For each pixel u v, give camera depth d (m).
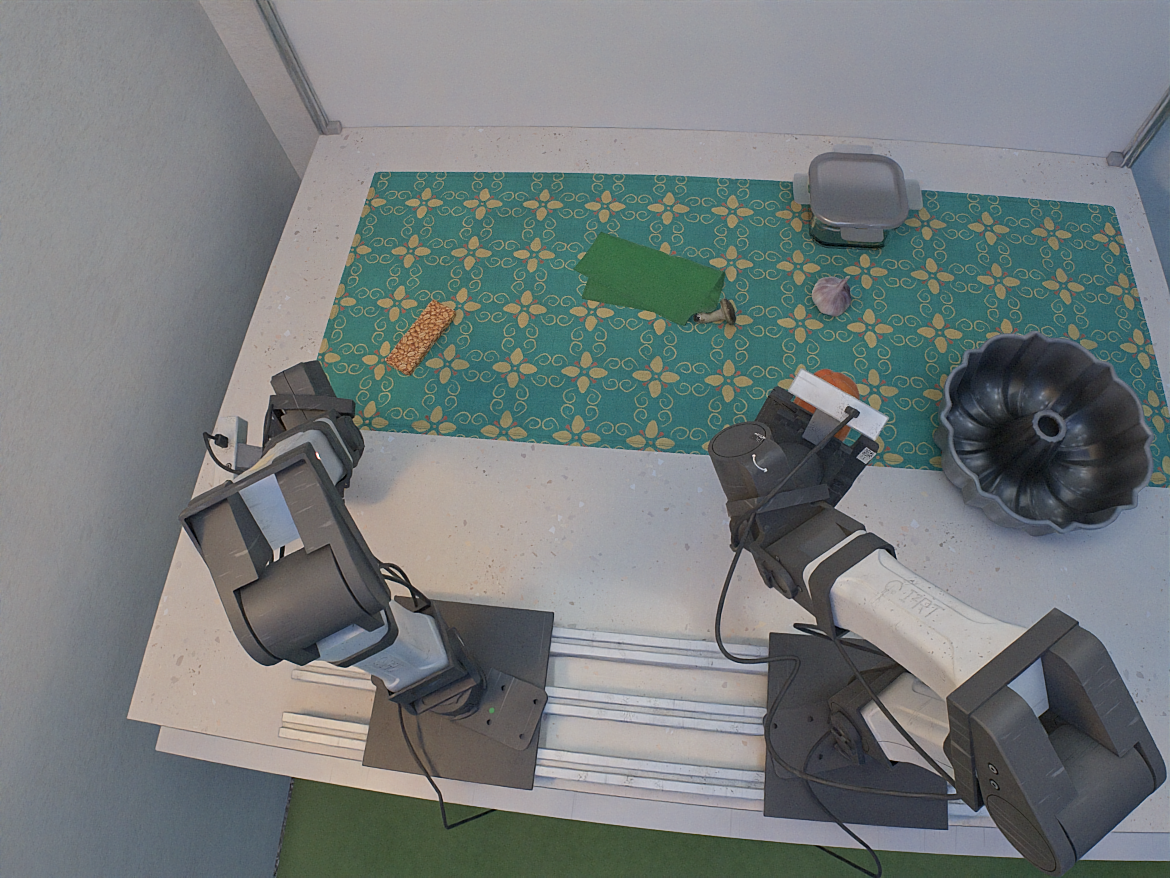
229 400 1.036
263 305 1.102
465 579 0.900
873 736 0.608
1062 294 0.997
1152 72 0.938
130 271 0.978
